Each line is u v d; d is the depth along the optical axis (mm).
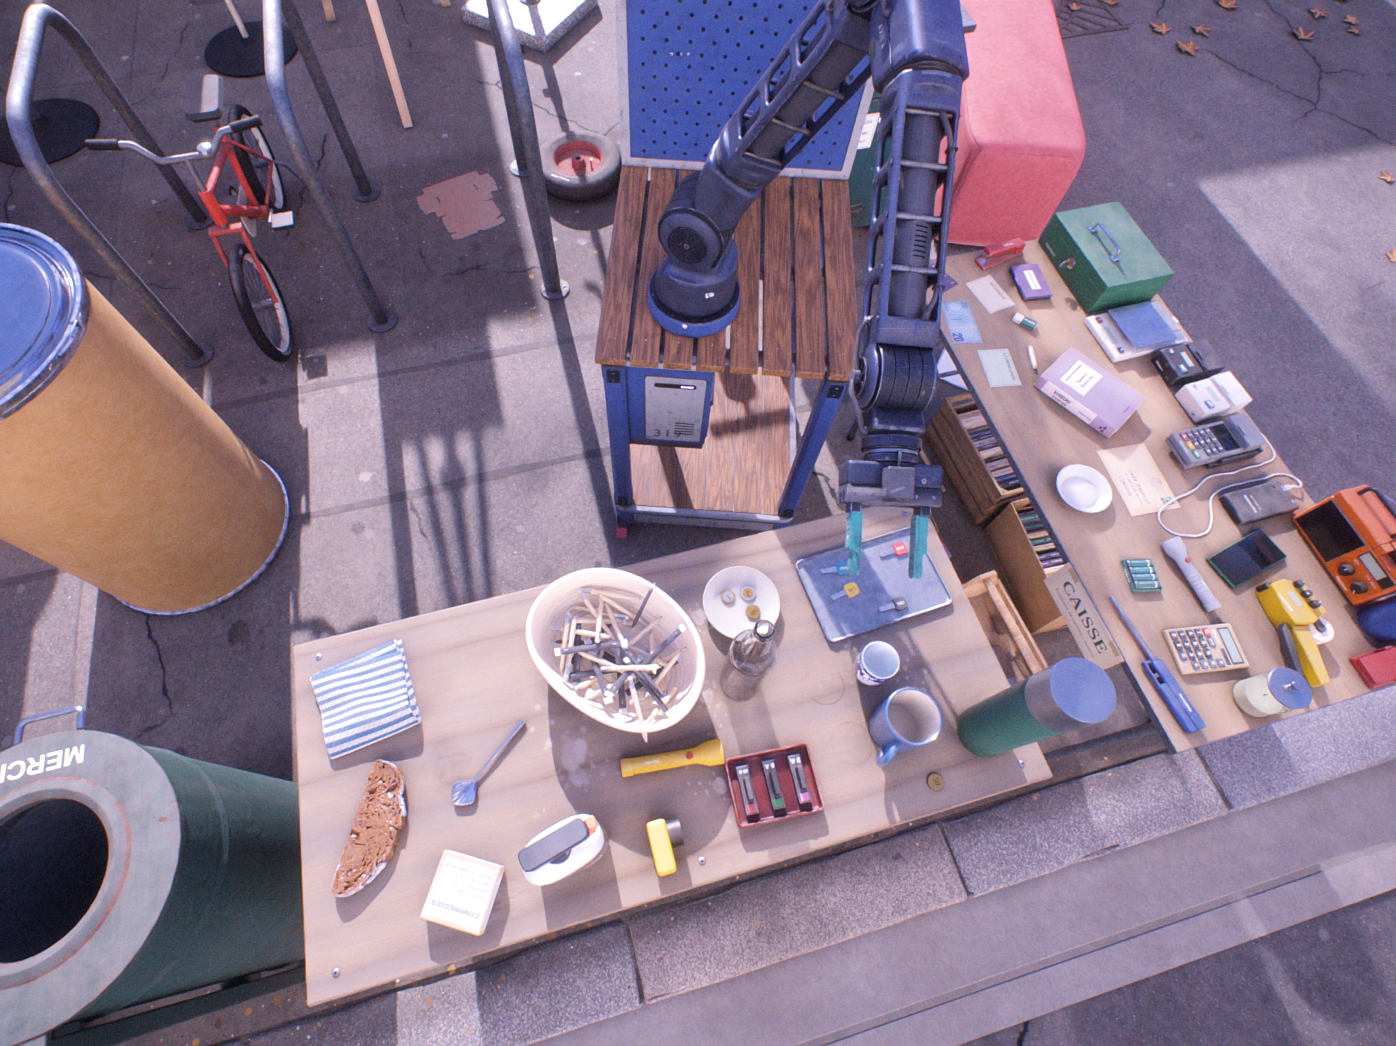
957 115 778
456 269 2666
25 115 1790
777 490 2092
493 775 1026
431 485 2257
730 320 1473
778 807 1000
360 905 950
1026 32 2671
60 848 1215
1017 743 943
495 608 1138
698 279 1356
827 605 1149
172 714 1929
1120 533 1424
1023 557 2044
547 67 3220
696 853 987
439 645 1109
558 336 2535
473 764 1032
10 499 1445
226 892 1119
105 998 961
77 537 1613
